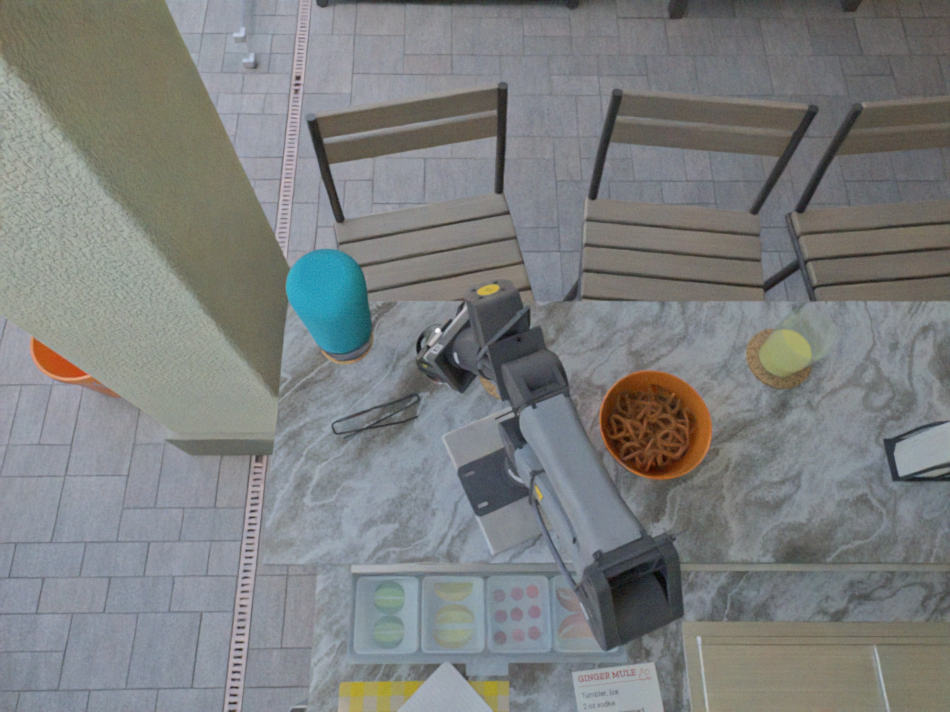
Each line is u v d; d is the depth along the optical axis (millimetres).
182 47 1087
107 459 2107
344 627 1092
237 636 1934
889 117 1366
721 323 1125
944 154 2554
